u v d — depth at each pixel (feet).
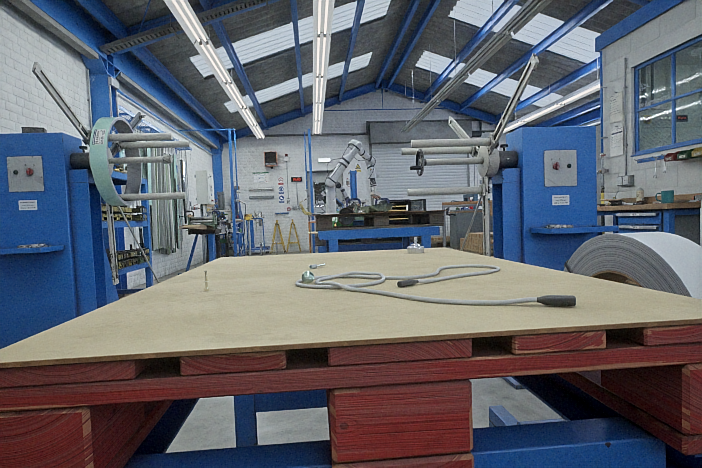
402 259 4.166
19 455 1.408
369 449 1.506
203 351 1.424
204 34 16.941
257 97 33.279
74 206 8.001
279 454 1.747
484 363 1.523
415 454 1.521
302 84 32.298
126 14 16.841
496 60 30.053
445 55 31.507
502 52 28.806
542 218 7.663
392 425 1.510
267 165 39.275
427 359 1.507
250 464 1.683
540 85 32.078
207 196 26.144
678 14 13.331
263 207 40.383
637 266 3.591
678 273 3.208
